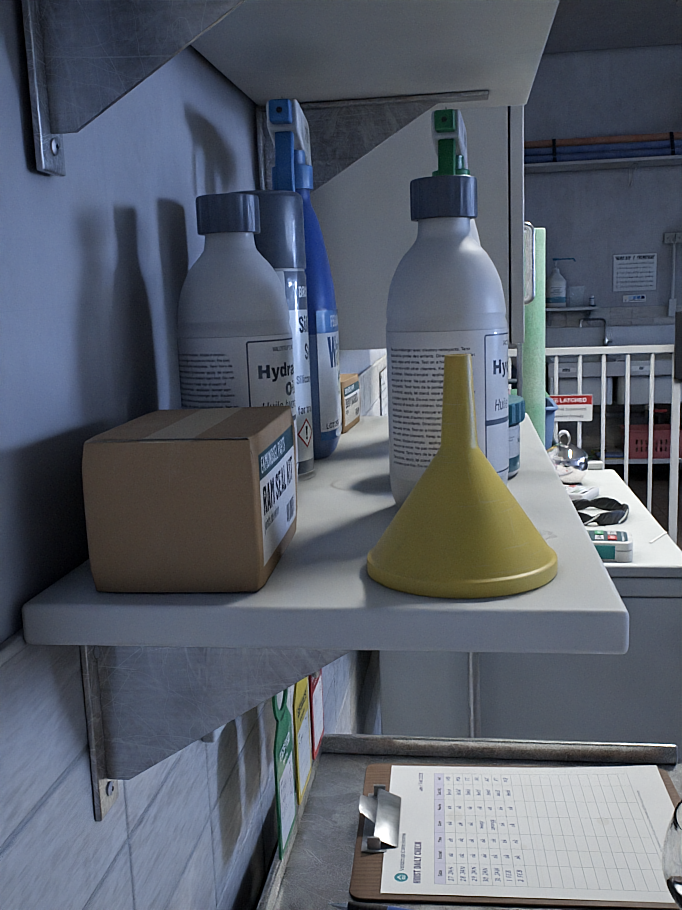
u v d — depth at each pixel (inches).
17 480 16.13
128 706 18.76
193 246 26.74
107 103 16.68
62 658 17.47
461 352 19.58
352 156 34.51
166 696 18.60
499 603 14.85
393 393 20.54
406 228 45.09
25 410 16.46
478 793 36.63
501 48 27.49
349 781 38.17
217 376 20.98
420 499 16.11
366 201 45.13
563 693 60.55
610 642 14.39
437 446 19.97
